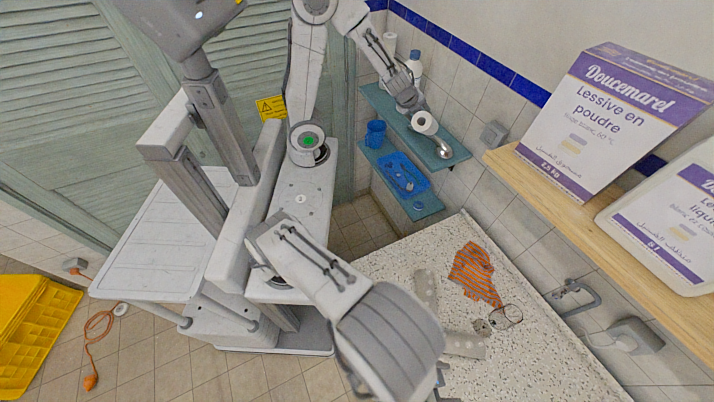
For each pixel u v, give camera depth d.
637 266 0.510
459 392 0.784
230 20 0.377
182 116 0.470
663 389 0.703
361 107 1.590
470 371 0.816
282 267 0.396
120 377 1.531
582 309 0.805
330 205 0.725
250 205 0.619
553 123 0.582
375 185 2.175
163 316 0.975
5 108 0.905
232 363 1.575
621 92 0.463
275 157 0.784
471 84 0.935
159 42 0.331
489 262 1.030
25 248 1.303
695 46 0.465
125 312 1.738
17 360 1.460
